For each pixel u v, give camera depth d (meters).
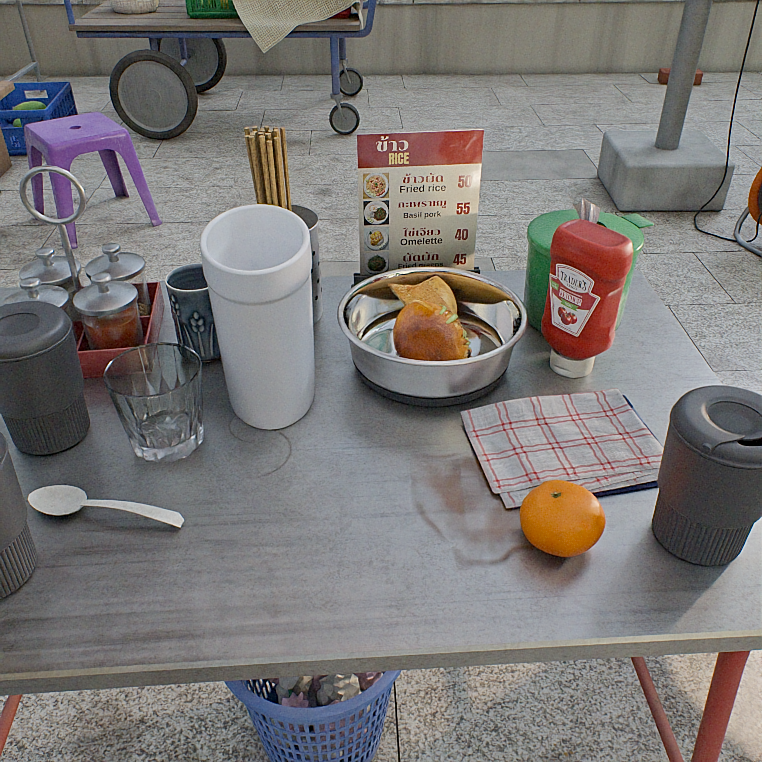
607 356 0.885
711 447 0.560
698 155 2.449
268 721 0.885
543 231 0.886
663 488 0.622
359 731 0.917
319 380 0.850
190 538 0.661
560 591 0.613
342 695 0.946
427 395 0.794
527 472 0.715
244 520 0.678
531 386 0.839
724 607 0.600
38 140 2.209
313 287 0.917
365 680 0.984
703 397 0.603
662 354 0.888
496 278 1.041
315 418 0.795
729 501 0.579
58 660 0.566
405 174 0.903
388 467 0.733
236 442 0.765
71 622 0.592
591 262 0.758
